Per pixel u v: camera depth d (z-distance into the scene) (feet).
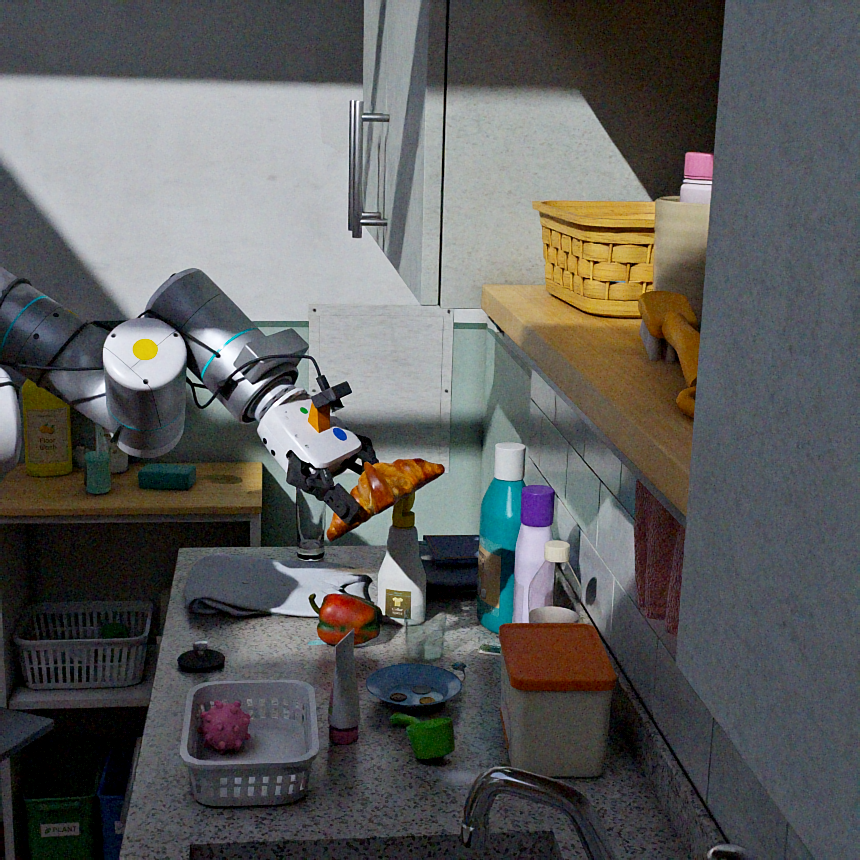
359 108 5.441
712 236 1.498
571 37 4.219
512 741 5.047
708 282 1.512
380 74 5.904
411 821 4.736
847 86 1.148
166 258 8.902
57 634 9.214
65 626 9.214
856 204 1.131
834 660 1.177
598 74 4.256
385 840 4.636
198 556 7.356
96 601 9.237
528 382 7.767
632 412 2.632
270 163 8.833
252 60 8.664
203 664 5.904
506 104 4.246
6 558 8.486
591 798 4.926
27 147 8.633
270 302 9.052
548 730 4.995
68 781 9.575
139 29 8.540
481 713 5.579
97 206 8.771
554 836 4.678
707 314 1.515
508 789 3.686
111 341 5.325
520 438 8.017
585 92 4.265
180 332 5.447
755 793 4.045
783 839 3.826
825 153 1.194
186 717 5.037
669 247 3.375
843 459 1.158
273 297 9.046
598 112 4.285
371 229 6.434
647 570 4.058
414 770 5.094
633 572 5.395
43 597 9.335
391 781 5.008
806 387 1.237
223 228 8.898
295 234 8.962
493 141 4.269
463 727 5.451
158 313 5.483
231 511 8.310
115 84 8.603
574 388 3.048
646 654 5.208
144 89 8.630
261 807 4.801
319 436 5.358
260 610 6.530
